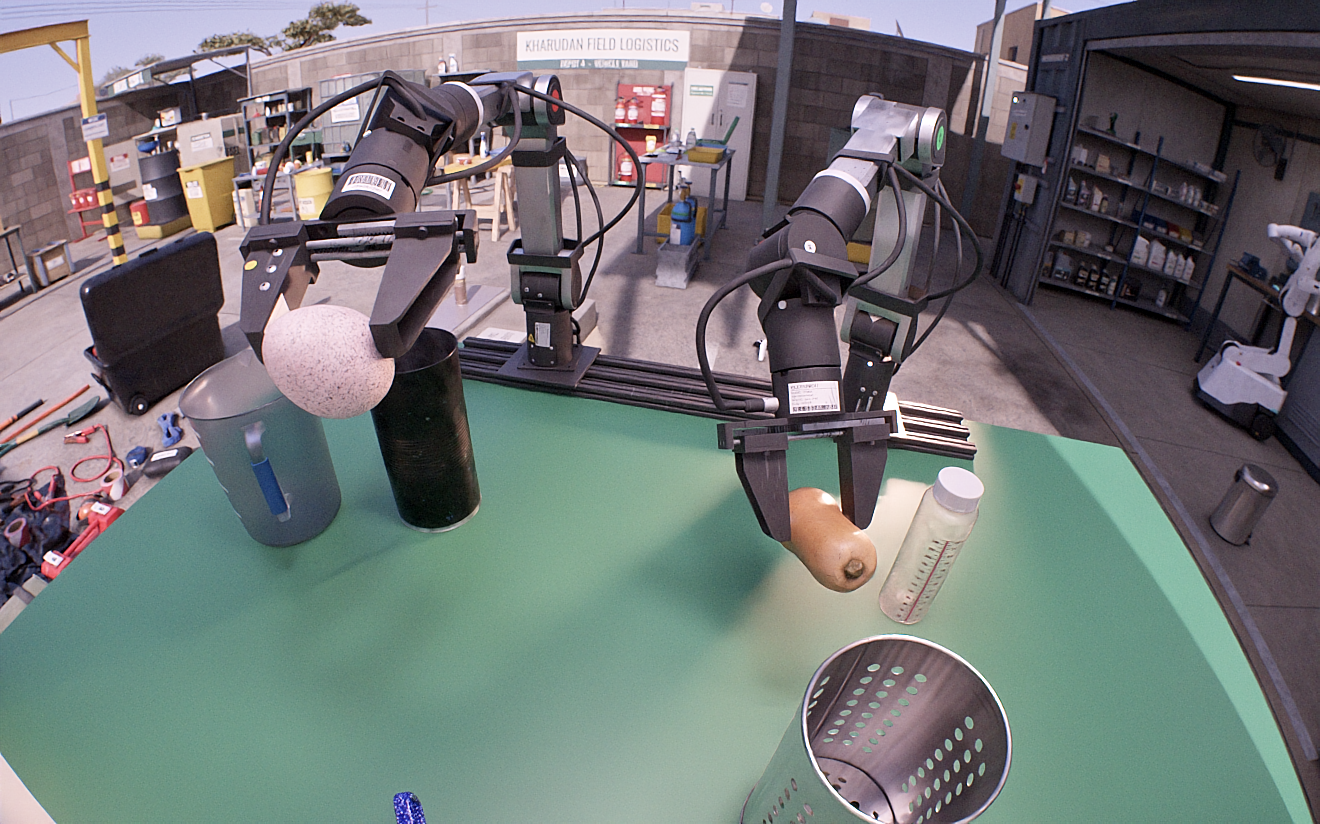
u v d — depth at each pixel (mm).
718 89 5644
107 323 1748
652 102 6035
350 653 442
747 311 3342
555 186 695
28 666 327
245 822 291
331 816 314
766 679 454
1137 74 3418
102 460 1790
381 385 271
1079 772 347
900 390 2623
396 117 331
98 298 1659
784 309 423
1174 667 419
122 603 428
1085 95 3705
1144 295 4437
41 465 1693
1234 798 277
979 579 550
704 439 758
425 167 355
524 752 386
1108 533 606
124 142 6073
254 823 292
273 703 384
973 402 2567
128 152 6208
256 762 335
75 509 1523
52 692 317
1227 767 306
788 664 468
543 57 6158
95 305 1652
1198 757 326
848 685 319
